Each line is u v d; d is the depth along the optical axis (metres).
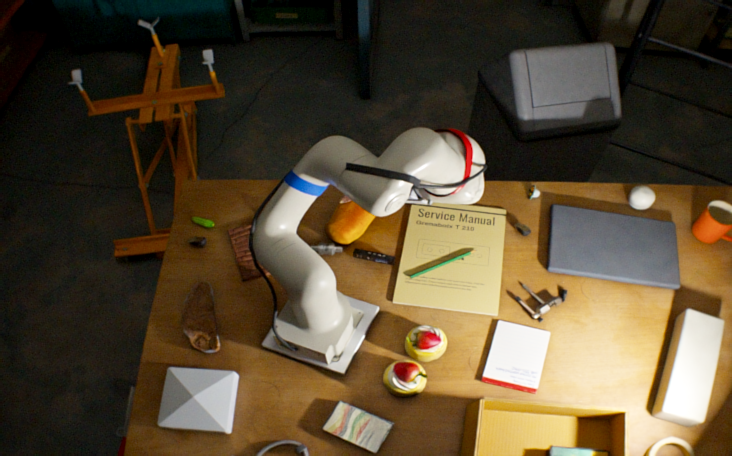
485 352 1.106
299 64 2.819
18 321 1.961
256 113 2.606
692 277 1.204
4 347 1.895
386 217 1.298
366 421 1.009
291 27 2.872
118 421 1.754
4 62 2.622
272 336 1.107
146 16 2.683
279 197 0.897
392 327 1.139
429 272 1.207
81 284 2.064
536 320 1.147
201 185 1.353
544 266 1.223
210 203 1.321
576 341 1.118
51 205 2.290
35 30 2.874
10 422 1.724
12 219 2.245
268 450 0.988
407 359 1.098
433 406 1.041
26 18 3.174
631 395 1.046
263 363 1.090
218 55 2.874
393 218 1.297
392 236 1.268
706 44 3.022
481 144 2.035
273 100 2.658
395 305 1.168
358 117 2.588
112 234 2.203
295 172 0.881
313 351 1.026
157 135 2.528
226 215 1.300
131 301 2.026
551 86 1.633
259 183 1.356
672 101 2.697
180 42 2.918
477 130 2.039
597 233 1.251
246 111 2.614
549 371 1.081
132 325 1.968
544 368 1.084
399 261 1.230
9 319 1.965
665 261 1.207
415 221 1.285
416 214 1.296
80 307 2.006
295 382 1.068
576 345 1.113
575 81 1.641
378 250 1.246
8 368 1.846
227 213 1.304
